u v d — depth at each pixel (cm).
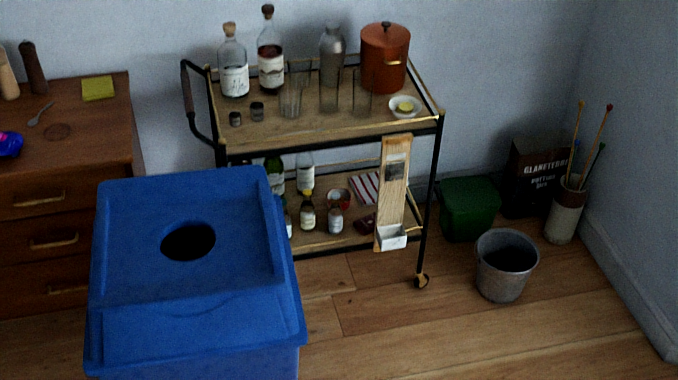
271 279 163.0
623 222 262.9
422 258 258.2
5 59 213.2
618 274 267.9
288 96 230.5
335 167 283.6
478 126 286.6
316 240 248.8
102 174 204.1
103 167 202.6
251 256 171.4
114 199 183.3
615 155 261.6
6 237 211.3
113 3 218.4
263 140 206.7
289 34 239.3
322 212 259.1
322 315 261.2
